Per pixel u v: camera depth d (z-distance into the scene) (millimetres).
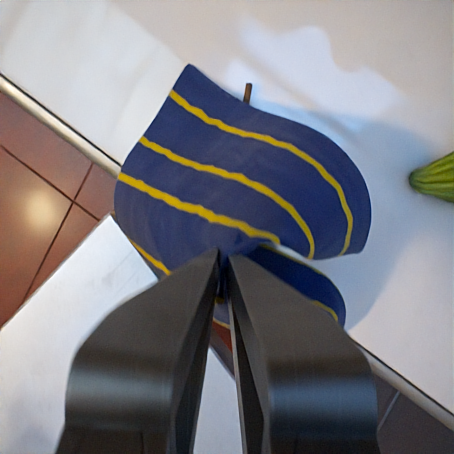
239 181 169
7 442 235
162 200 187
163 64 228
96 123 228
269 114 208
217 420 237
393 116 231
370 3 228
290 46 228
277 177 167
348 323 235
